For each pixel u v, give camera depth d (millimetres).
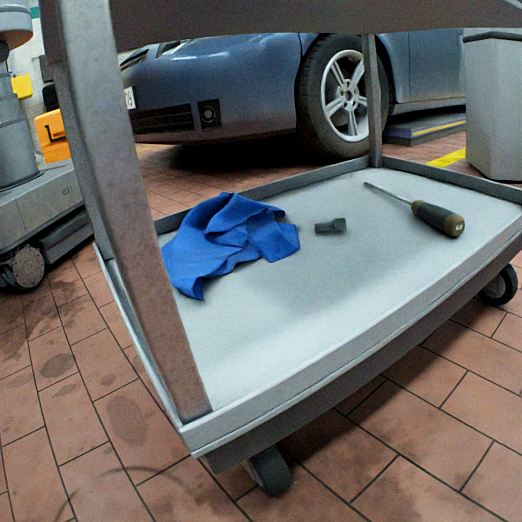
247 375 316
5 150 964
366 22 527
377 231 541
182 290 447
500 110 1111
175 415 246
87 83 136
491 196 621
